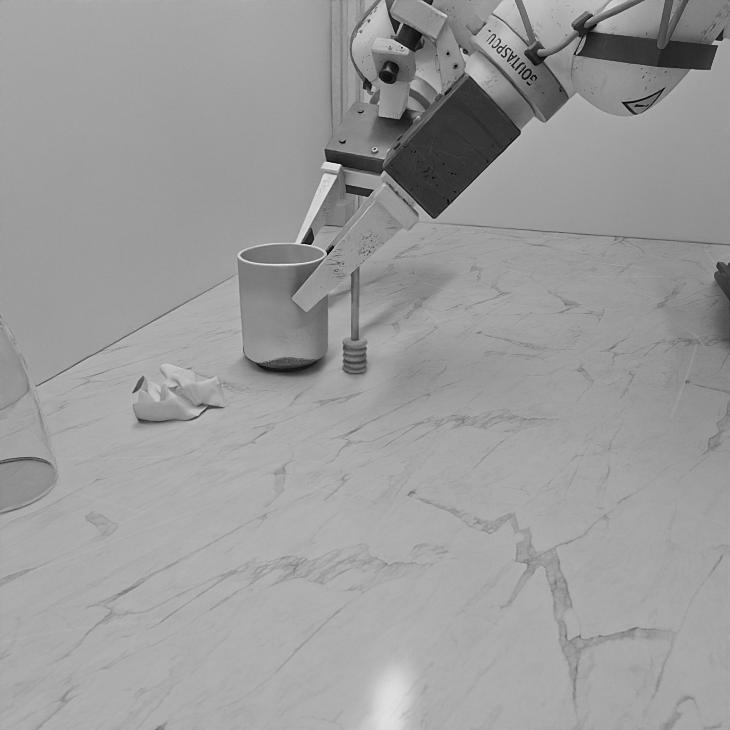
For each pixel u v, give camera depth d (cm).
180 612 28.8
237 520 34.7
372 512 35.5
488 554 32.5
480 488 37.7
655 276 78.5
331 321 63.0
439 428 44.0
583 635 27.8
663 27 33.4
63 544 32.8
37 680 25.5
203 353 55.5
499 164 99.2
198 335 59.3
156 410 43.6
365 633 27.8
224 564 31.6
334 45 96.0
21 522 34.4
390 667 26.2
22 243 46.1
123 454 40.6
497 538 33.6
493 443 42.3
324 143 98.8
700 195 92.5
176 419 44.7
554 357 55.4
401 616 28.7
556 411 46.5
